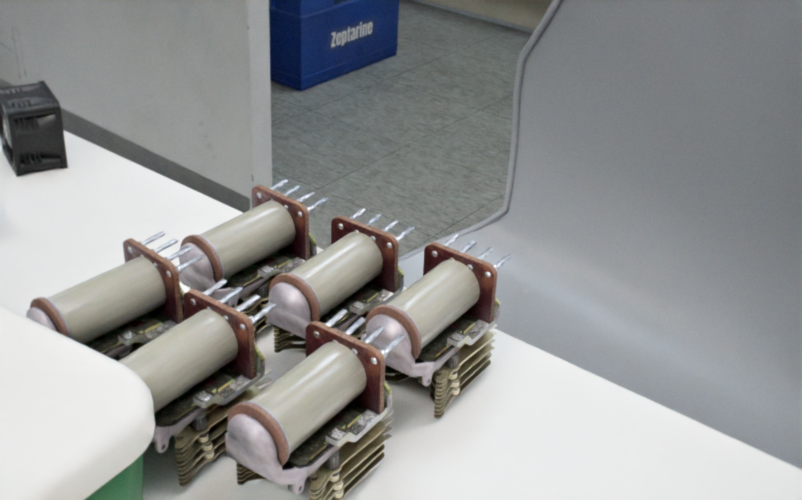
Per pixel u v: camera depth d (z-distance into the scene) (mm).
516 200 1018
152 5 1681
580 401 413
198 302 371
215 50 1615
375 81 2741
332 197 2146
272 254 446
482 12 3248
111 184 561
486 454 383
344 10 2677
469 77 2798
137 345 395
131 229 519
